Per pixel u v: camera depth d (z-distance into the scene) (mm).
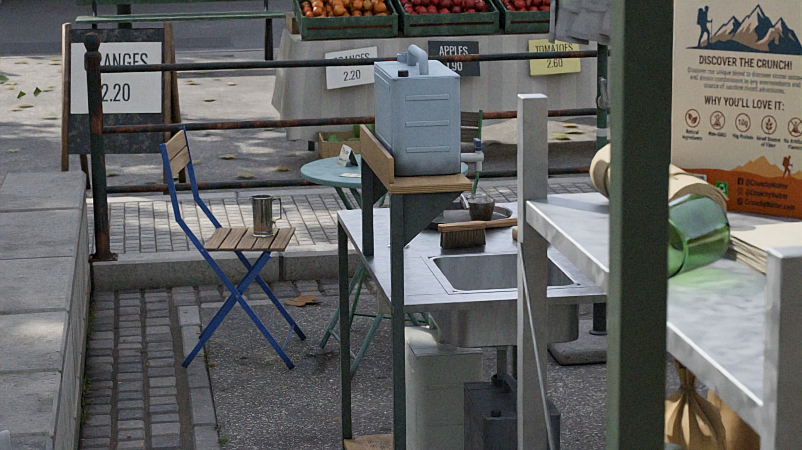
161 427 5633
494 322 4121
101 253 7443
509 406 4186
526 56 7566
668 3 1321
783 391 1424
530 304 2313
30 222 6419
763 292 1840
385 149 4060
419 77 3995
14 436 4068
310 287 7422
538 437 2417
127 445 5465
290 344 6555
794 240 1946
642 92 1332
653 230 1357
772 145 2203
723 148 2245
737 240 1977
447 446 4680
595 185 2312
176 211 6130
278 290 7380
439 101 4010
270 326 6809
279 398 5909
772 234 1978
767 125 2202
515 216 4933
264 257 6159
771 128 2199
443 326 4233
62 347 4793
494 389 4320
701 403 2200
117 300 7273
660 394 1386
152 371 6250
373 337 6633
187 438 5542
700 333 1688
